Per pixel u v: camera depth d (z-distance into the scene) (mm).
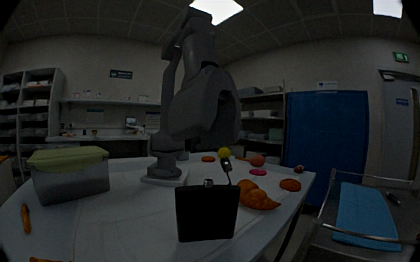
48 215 108
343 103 953
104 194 270
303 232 998
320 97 1162
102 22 1150
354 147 862
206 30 215
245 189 294
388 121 719
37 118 782
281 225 208
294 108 1434
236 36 1931
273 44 1976
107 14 1028
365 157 761
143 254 132
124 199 273
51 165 150
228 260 139
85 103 1531
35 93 819
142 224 200
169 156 423
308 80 1699
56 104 1069
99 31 1330
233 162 731
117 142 1922
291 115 1476
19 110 498
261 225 217
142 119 2207
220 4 1197
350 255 72
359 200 201
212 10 1326
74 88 1357
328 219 185
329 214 200
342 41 1057
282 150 1729
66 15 590
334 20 824
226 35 1931
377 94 798
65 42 1001
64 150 231
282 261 703
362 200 195
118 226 177
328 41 1258
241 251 156
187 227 172
